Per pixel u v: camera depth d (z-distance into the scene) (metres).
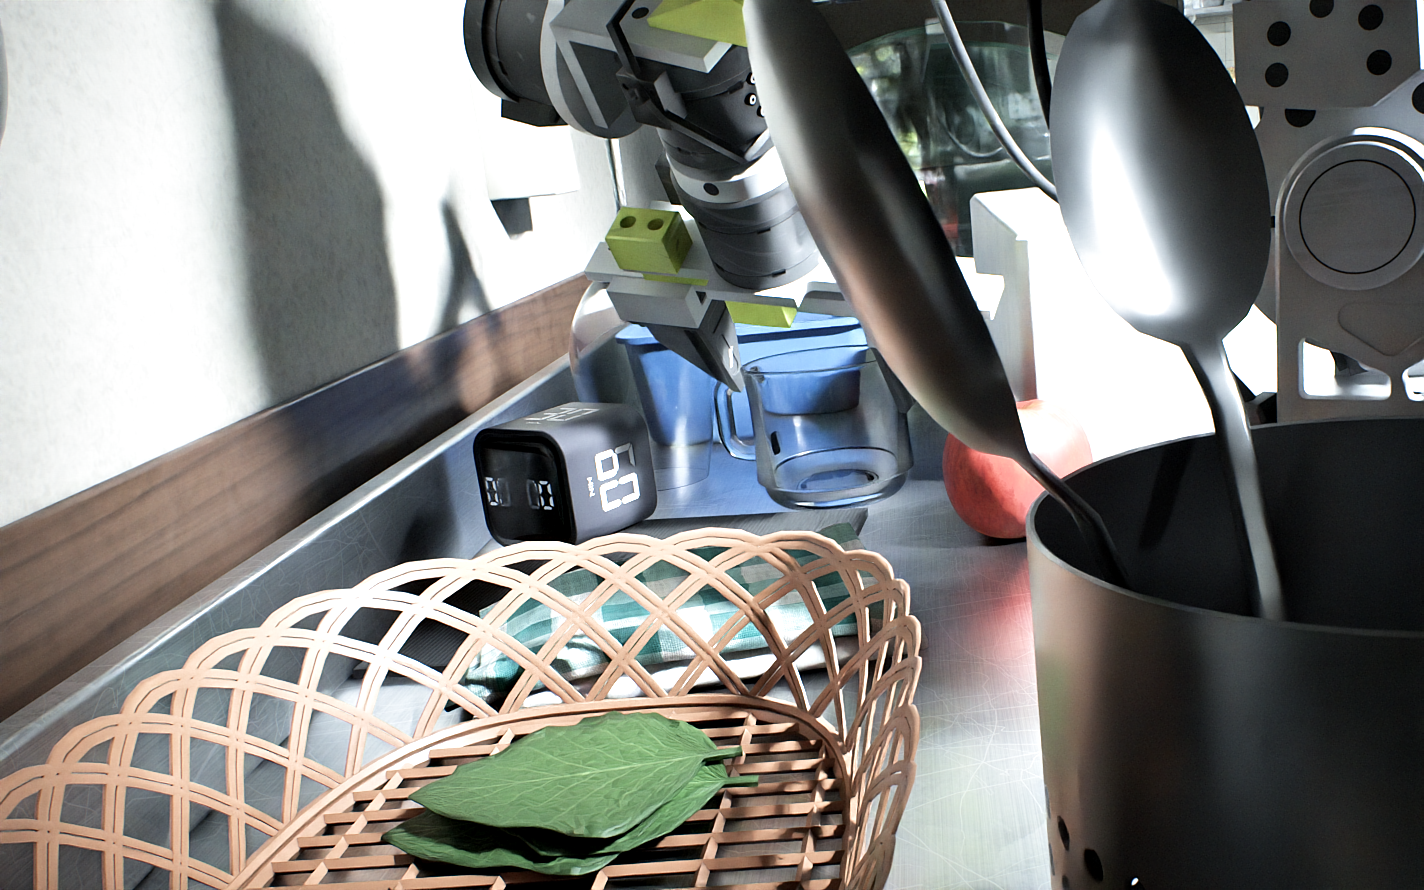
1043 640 0.181
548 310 0.940
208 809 0.422
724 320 0.674
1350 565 0.236
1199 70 0.241
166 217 0.484
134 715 0.356
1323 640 0.142
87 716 0.367
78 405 0.425
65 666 0.402
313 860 0.378
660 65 0.502
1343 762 0.145
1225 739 0.152
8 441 0.391
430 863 0.375
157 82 0.484
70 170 0.430
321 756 0.460
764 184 0.550
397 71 0.714
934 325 0.145
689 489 0.769
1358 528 0.234
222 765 0.432
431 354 0.716
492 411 0.725
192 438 0.489
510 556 0.462
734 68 0.505
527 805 0.376
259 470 0.527
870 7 2.719
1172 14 0.240
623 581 0.459
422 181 0.736
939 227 0.138
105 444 0.438
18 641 0.383
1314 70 0.385
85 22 0.444
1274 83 0.392
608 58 0.543
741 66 0.507
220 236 0.520
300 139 0.595
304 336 0.583
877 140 0.137
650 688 0.456
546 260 0.961
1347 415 0.407
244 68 0.549
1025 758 0.407
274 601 0.474
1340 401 0.407
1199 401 0.684
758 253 0.578
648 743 0.411
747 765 0.408
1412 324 0.391
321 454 0.581
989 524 0.607
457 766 0.403
